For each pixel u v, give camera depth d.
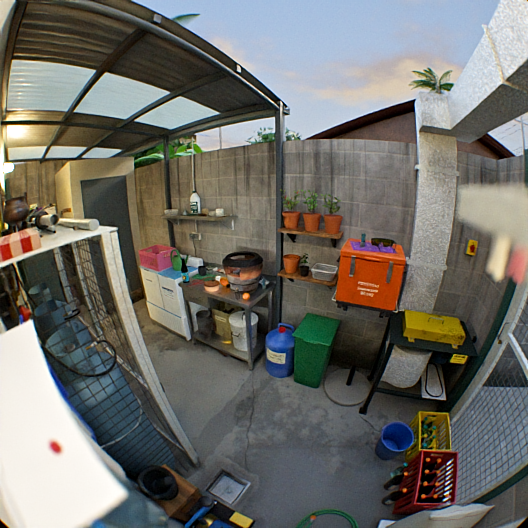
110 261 0.595
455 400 1.093
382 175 1.459
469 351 0.983
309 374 1.790
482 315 1.094
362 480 0.909
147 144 2.634
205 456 1.173
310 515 0.718
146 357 0.752
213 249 2.494
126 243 3.019
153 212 2.882
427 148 1.154
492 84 0.321
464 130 0.834
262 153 1.879
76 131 1.657
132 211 3.022
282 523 0.684
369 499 0.750
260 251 2.194
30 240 0.383
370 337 1.868
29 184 2.134
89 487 0.083
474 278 1.255
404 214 1.459
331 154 1.601
